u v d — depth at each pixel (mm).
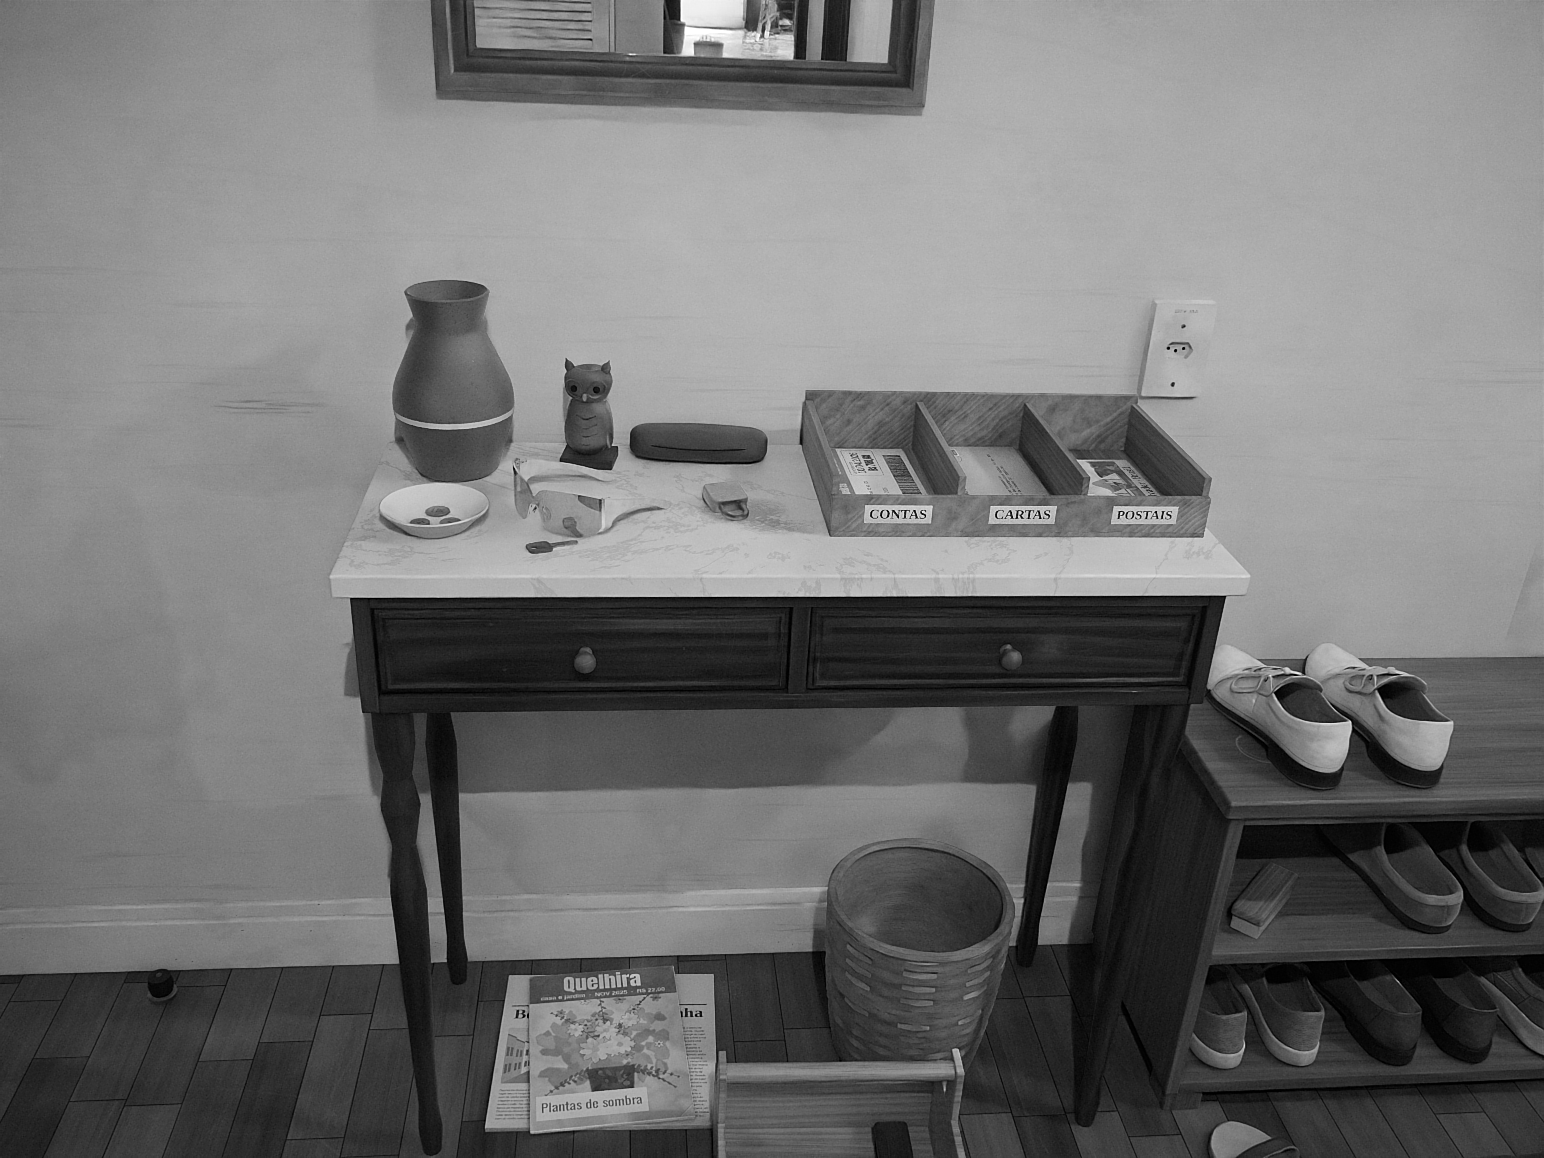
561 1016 1857
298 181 1474
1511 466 1769
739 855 1938
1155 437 1552
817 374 1627
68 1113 1691
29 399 1554
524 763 1836
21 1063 1759
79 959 1896
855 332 1608
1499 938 1703
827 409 1595
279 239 1500
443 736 1730
